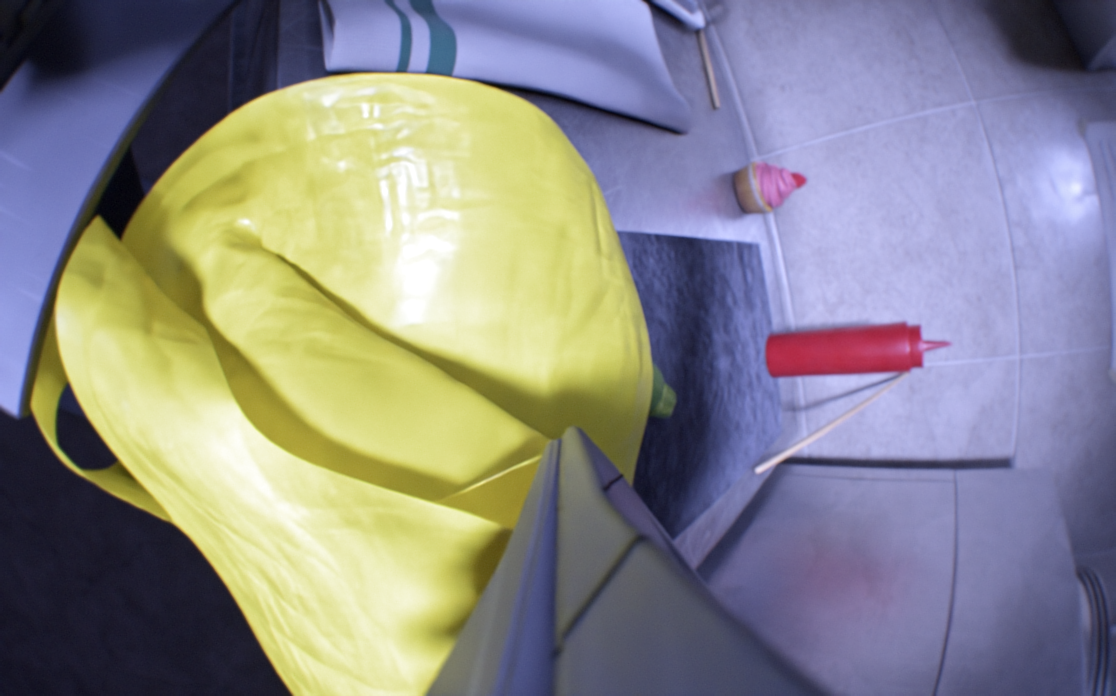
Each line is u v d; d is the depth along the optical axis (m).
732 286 0.406
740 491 0.399
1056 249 0.248
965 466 0.373
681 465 0.316
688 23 0.418
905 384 0.426
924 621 0.192
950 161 0.328
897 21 0.312
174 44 0.098
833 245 0.462
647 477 0.285
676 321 0.325
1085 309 0.225
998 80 0.245
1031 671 0.085
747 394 0.411
